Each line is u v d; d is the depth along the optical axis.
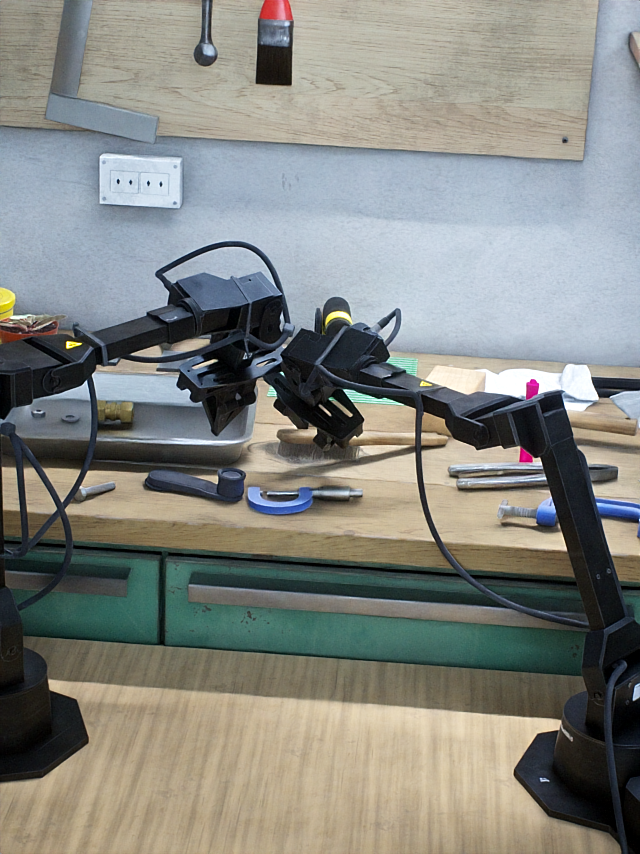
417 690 2.167
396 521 2.200
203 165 2.728
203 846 1.847
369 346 2.099
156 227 2.769
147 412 2.506
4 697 1.952
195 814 1.900
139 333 1.959
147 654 2.221
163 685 2.152
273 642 2.249
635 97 2.640
